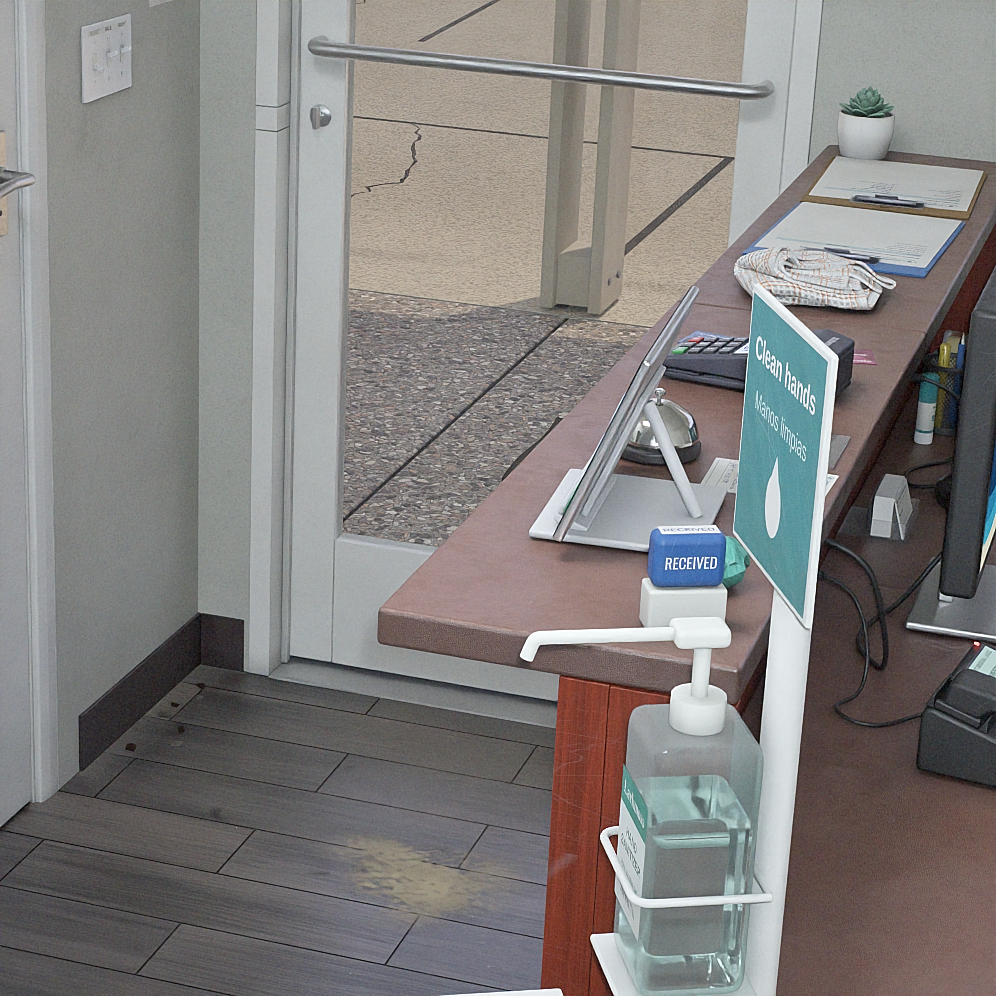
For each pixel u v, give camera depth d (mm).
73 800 3821
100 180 3679
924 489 3140
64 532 3737
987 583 2801
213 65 3964
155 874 3611
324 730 4103
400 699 4228
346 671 4326
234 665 4310
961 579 2493
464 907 3562
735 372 2448
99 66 3586
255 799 3853
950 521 2477
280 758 3995
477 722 4161
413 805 3859
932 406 3298
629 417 2014
